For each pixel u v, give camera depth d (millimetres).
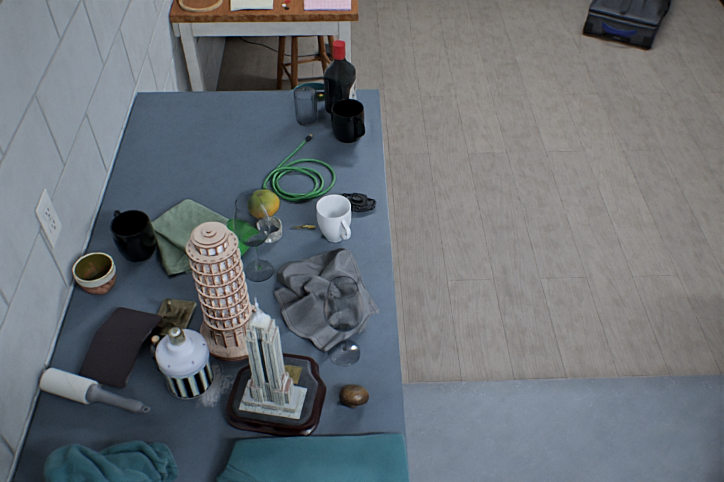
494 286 2686
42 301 1477
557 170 3151
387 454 1321
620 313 2605
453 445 2235
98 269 1641
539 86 3596
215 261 1335
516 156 3214
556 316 2592
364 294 1582
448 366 2437
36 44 1474
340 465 1309
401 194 3030
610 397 2362
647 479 2167
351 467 1307
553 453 2221
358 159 1965
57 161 1569
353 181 1902
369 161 1959
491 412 2317
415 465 2188
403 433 1395
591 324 2569
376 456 1321
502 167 3160
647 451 2230
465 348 2489
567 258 2789
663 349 2498
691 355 2482
